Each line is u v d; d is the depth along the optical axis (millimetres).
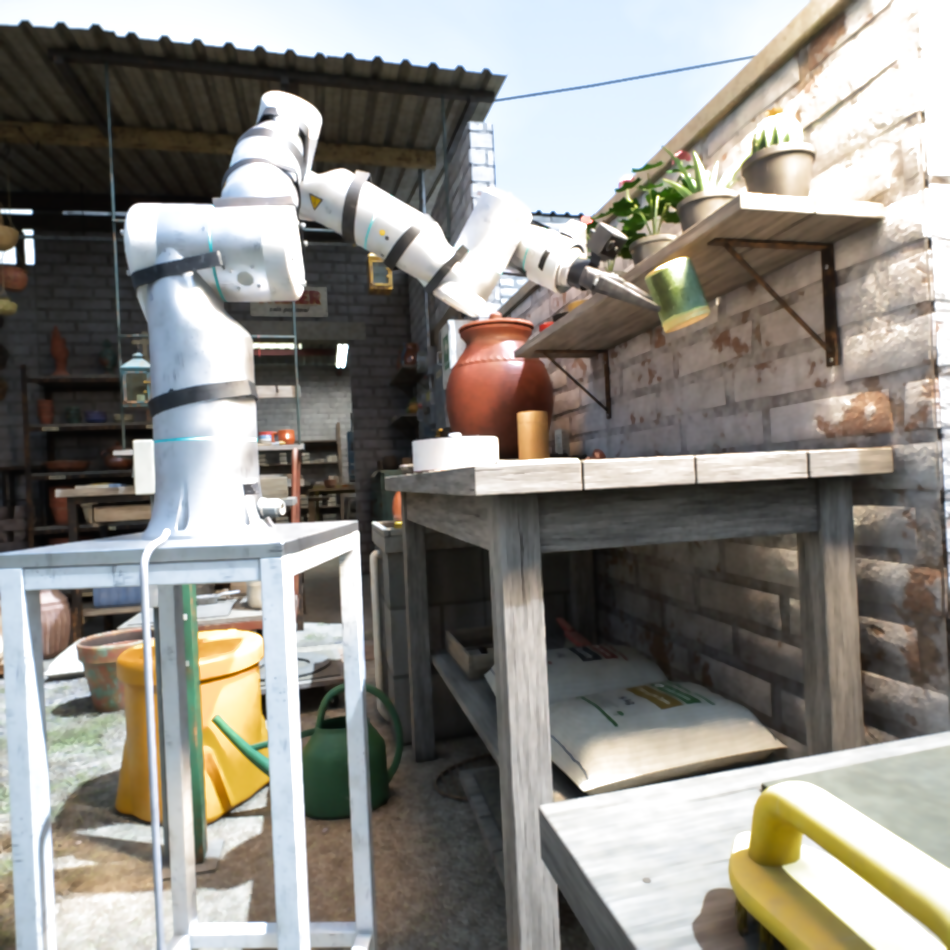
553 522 890
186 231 775
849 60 1047
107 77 3173
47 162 4390
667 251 1123
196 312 778
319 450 10868
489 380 2075
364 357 5745
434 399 4224
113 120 3817
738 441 1369
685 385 1555
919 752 513
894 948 269
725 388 1406
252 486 818
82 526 4772
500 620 874
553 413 2422
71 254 5184
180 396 770
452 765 1784
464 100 3642
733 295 1360
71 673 2831
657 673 1362
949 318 941
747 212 943
